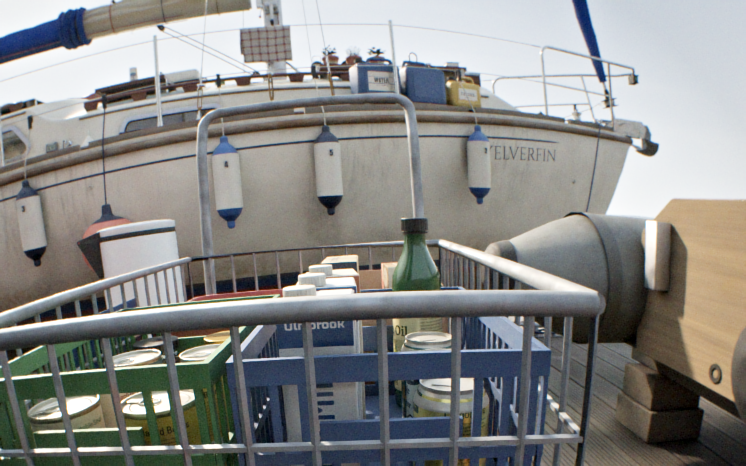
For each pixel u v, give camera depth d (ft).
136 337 2.814
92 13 10.394
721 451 4.093
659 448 4.304
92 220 8.878
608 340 4.086
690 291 3.067
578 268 3.697
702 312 2.967
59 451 1.334
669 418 4.307
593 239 3.665
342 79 9.929
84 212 8.768
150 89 9.535
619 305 3.701
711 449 4.155
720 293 2.738
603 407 5.339
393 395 2.495
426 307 1.083
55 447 1.438
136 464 1.431
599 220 3.720
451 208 10.494
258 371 1.286
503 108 10.417
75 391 1.361
